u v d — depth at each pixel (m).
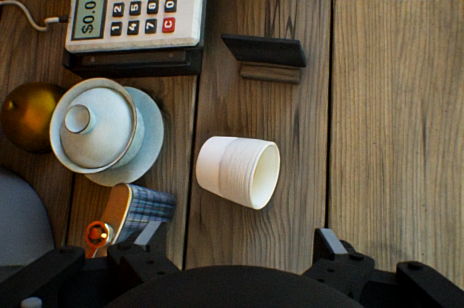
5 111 0.501
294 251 0.433
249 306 0.061
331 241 0.180
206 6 0.510
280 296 0.066
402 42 0.441
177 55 0.454
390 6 0.451
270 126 0.463
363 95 0.442
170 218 0.464
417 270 0.149
